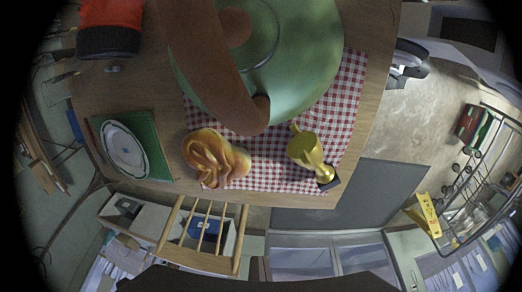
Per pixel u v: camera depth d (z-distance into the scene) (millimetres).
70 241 749
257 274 69
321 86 156
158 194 1614
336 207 1594
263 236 1818
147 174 345
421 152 1144
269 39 102
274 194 396
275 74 126
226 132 296
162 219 1434
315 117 274
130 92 238
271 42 104
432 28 157
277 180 366
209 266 486
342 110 262
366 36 182
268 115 118
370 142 1121
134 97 245
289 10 92
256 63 115
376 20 162
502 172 1271
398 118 980
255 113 76
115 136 289
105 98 237
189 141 262
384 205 1598
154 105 260
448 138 1021
